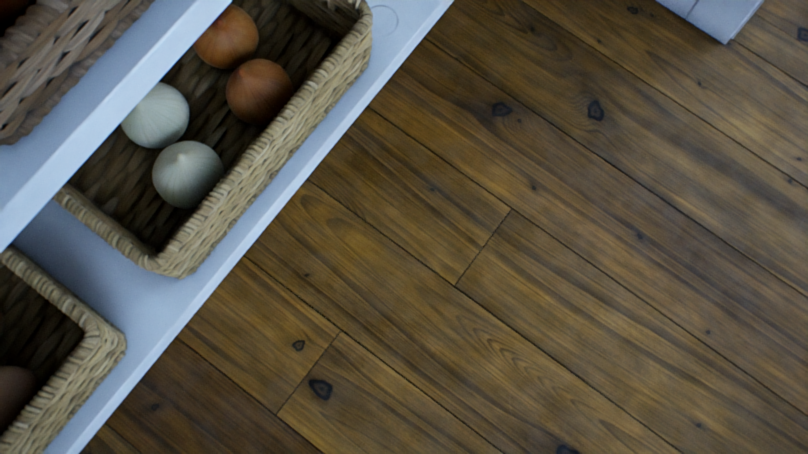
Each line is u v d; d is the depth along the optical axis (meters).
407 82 1.405
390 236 1.329
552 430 1.248
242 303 1.294
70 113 0.461
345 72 0.834
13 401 0.727
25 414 0.674
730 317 1.301
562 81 1.411
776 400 1.266
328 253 1.319
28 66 0.416
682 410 1.260
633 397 1.264
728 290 1.313
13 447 0.682
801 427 1.255
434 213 1.341
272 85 0.802
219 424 1.242
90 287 0.815
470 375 1.269
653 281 1.315
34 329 0.790
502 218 1.340
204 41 0.819
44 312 0.799
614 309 1.302
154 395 1.252
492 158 1.369
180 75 0.870
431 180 1.357
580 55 1.425
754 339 1.292
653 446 1.244
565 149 1.376
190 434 1.237
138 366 0.795
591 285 1.312
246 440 1.236
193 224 0.723
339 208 1.341
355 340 1.287
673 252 1.329
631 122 1.392
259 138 0.745
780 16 1.453
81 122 0.459
